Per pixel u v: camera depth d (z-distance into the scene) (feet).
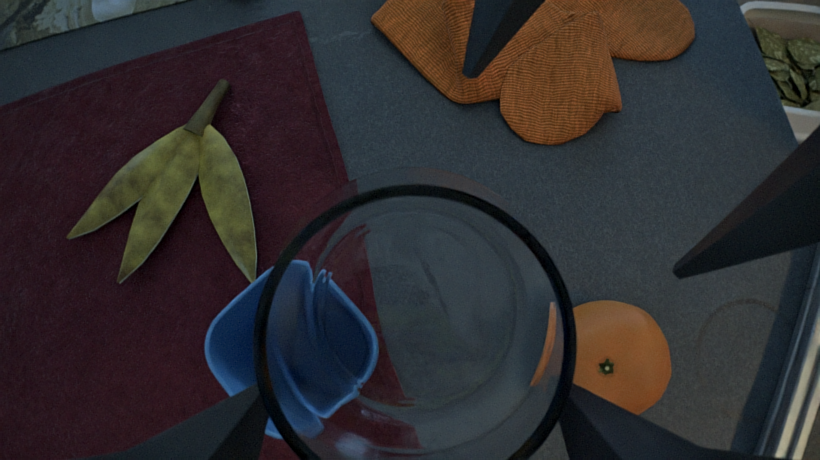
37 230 1.070
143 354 1.005
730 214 0.384
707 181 1.087
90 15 1.209
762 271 1.037
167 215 1.035
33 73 1.181
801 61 4.146
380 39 1.181
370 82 1.154
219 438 0.314
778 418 0.920
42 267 1.050
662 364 0.849
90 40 1.199
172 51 1.173
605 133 1.117
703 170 1.094
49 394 0.985
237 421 0.341
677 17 1.174
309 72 1.152
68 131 1.128
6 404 0.979
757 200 0.349
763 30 4.248
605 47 1.100
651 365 0.839
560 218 1.071
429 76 1.138
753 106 1.131
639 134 1.116
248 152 1.106
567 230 1.065
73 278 1.044
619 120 1.124
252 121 1.124
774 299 1.022
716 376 0.987
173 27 1.201
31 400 0.982
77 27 1.202
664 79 1.149
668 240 1.057
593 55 1.088
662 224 1.065
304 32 1.178
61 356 1.005
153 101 1.142
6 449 0.956
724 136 1.113
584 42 1.095
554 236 1.062
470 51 0.424
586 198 1.081
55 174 1.102
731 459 0.273
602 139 1.114
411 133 1.122
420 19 1.154
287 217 1.071
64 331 1.017
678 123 1.121
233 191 1.047
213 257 1.053
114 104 1.142
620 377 0.844
